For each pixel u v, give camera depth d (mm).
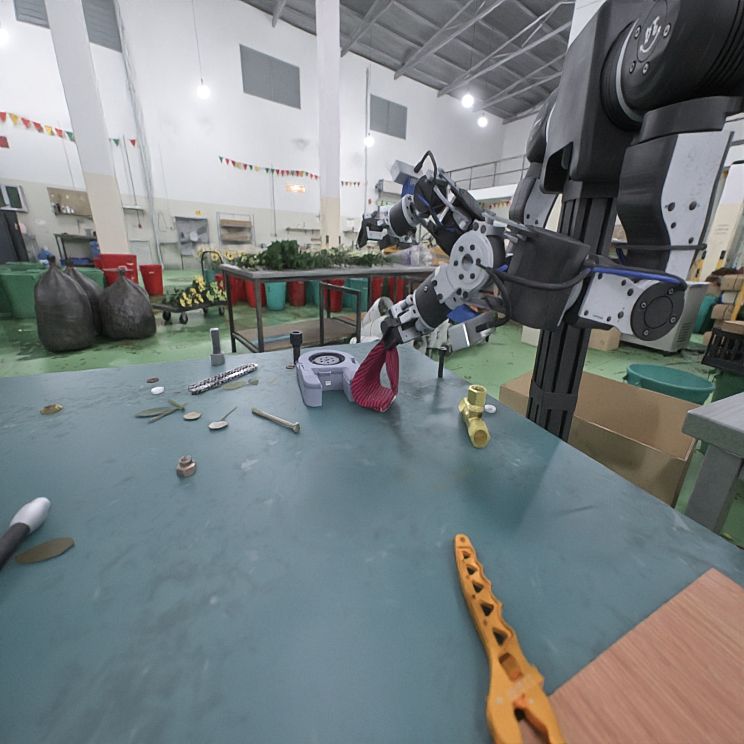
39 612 240
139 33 10011
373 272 3513
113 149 10251
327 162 9144
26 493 345
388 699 199
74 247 10273
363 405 536
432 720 191
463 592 258
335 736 184
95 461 394
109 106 9996
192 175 11526
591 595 265
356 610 246
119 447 421
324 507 341
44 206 9732
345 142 14448
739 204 7943
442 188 615
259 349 2849
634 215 369
